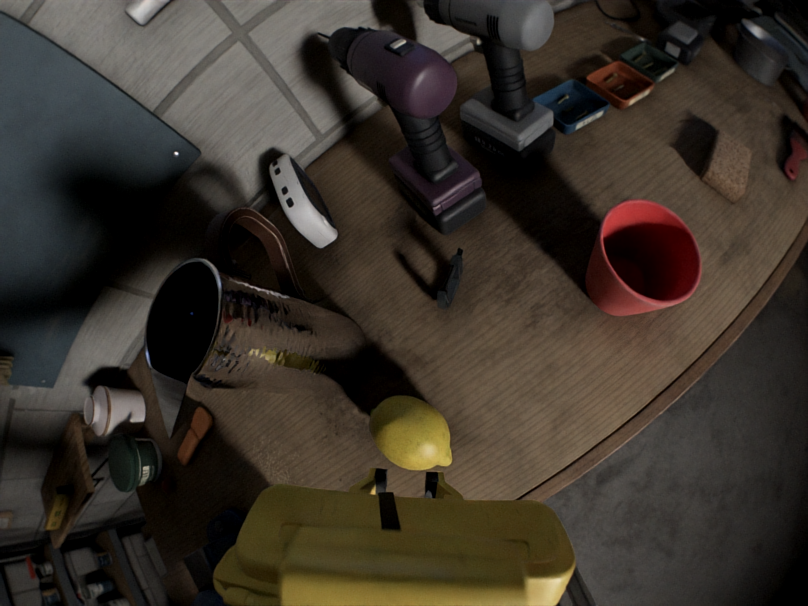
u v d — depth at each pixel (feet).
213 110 1.031
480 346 1.122
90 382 1.873
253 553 0.453
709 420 2.642
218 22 0.701
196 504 1.581
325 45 0.998
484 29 0.597
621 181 0.956
